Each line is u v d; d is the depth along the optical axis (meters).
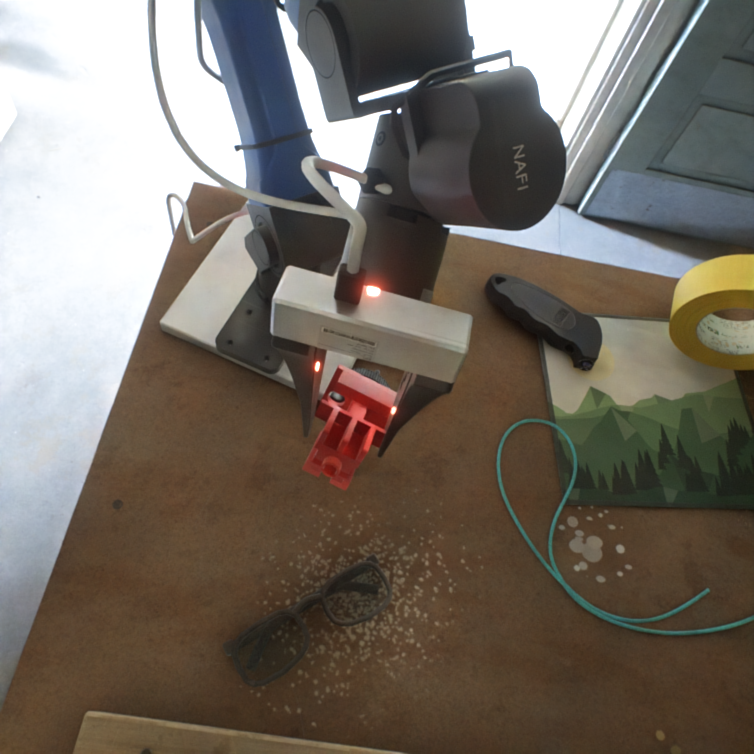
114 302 1.663
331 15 0.313
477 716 0.537
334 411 0.415
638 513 0.645
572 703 0.553
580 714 0.550
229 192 0.758
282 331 0.299
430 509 0.614
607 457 0.666
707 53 1.547
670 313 0.774
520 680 0.555
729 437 0.701
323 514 0.596
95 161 1.869
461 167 0.286
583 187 2.015
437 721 0.530
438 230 0.358
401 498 0.615
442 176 0.300
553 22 2.544
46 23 2.106
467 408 0.672
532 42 2.461
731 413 0.716
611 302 0.768
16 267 1.667
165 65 2.099
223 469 0.602
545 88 2.342
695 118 1.706
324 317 0.286
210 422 0.621
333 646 0.545
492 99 0.278
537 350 0.719
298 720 0.516
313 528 0.589
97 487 0.577
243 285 0.681
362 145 2.065
